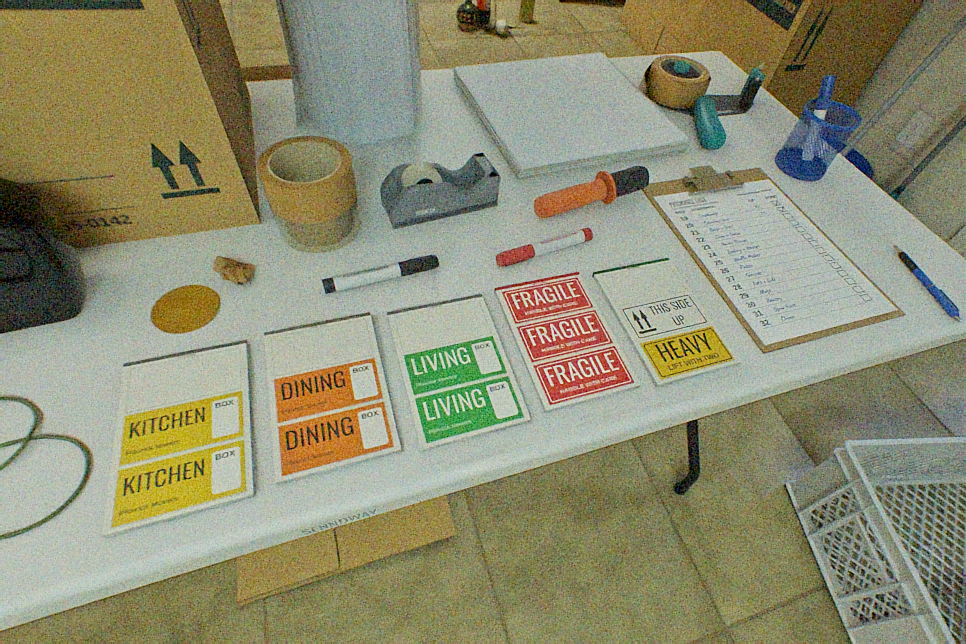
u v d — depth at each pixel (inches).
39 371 19.61
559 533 46.14
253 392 19.94
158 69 19.04
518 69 36.14
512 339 22.75
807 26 62.74
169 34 18.32
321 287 23.47
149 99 19.70
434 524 44.96
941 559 47.96
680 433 53.56
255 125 30.51
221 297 22.57
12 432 18.13
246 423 18.86
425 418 19.68
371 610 41.01
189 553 16.45
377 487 18.18
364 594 41.64
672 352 22.81
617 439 21.28
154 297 22.21
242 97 28.80
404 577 42.70
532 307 23.60
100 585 15.83
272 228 25.45
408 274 24.17
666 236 28.04
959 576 47.43
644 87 35.97
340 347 21.28
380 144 30.58
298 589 41.40
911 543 48.84
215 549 16.67
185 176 22.47
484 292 24.26
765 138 35.43
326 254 24.75
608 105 34.32
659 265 26.18
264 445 18.70
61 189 21.26
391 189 26.33
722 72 40.99
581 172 30.85
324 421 19.18
